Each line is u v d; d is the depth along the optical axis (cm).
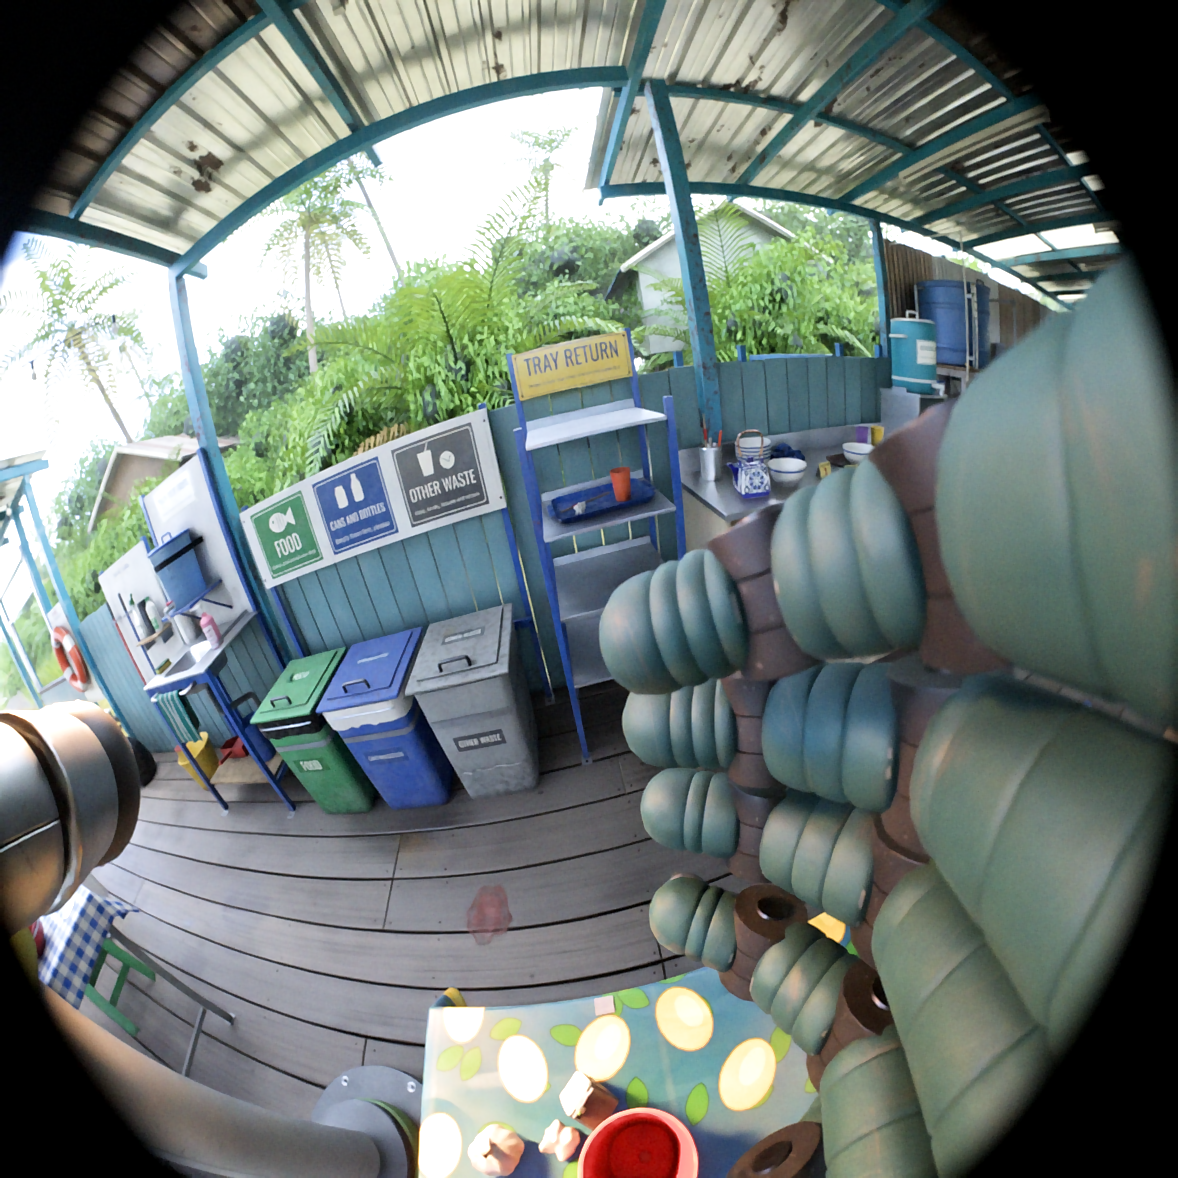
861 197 187.4
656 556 158.3
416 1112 54.9
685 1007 32.7
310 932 104.3
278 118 70.1
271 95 58.2
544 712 192.1
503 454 156.2
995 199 100.0
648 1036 30.9
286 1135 25.0
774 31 67.0
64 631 140.1
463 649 138.1
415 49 70.3
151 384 1402.9
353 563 166.8
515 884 120.3
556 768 161.9
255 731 154.1
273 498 141.8
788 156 158.8
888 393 141.2
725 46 82.2
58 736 6.5
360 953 99.4
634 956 93.0
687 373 149.1
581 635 172.8
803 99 104.0
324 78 58.9
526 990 89.0
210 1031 59.6
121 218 51.9
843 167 155.6
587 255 1138.0
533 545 173.0
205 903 106.5
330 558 156.3
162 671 128.8
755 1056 25.5
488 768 145.5
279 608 164.7
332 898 117.7
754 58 86.1
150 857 121.5
